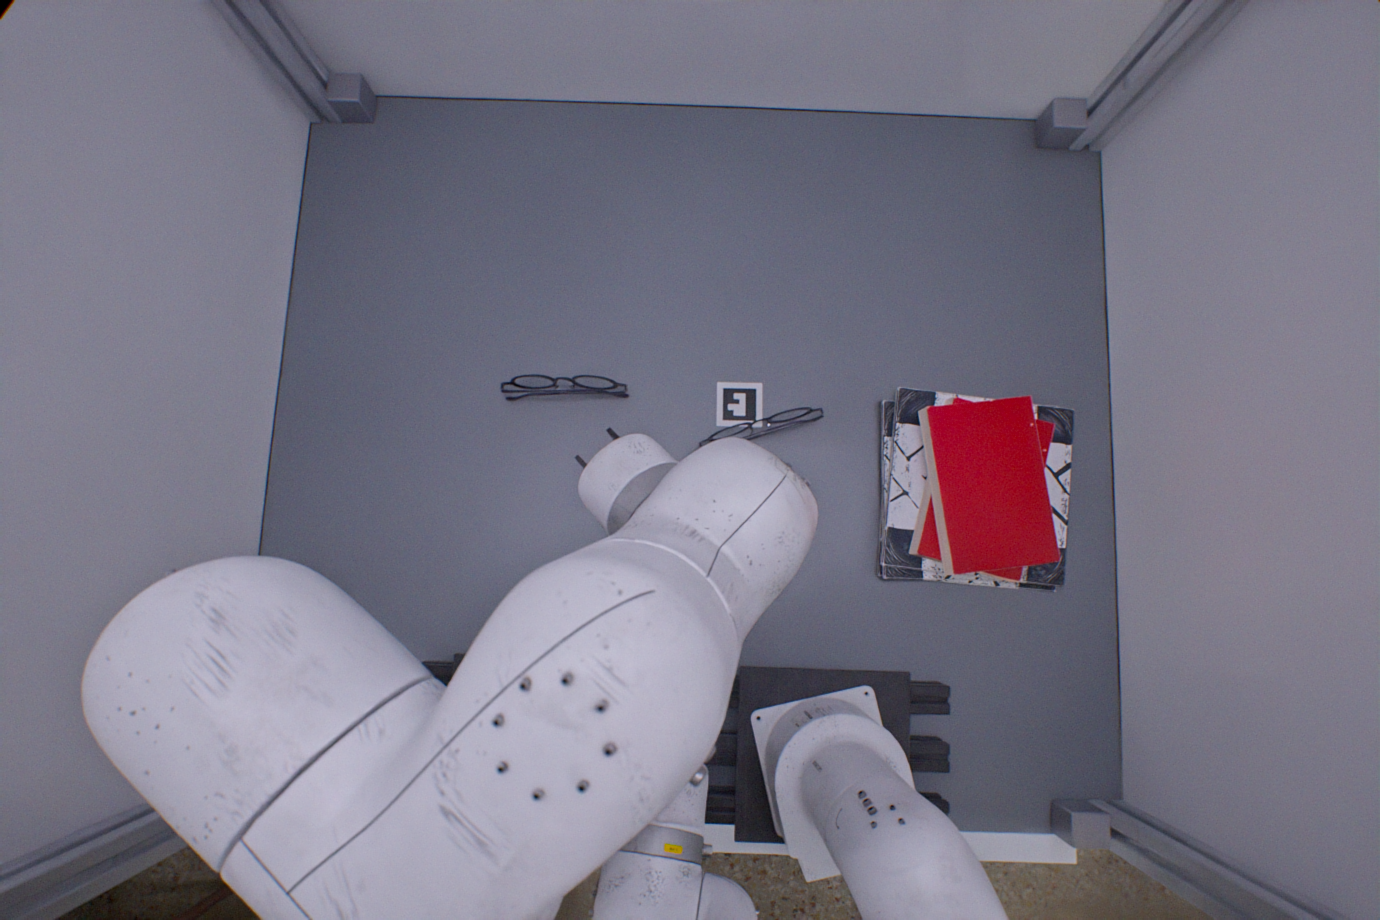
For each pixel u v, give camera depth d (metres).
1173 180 0.587
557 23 0.599
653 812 0.153
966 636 0.637
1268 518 0.477
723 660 0.167
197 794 0.154
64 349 0.432
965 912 0.309
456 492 0.652
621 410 0.662
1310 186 0.453
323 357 0.667
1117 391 0.654
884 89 0.666
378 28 0.610
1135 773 0.605
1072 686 0.632
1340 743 0.417
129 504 0.489
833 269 0.680
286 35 0.605
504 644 0.151
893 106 0.690
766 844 0.617
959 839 0.338
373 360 0.667
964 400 0.620
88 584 0.457
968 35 0.595
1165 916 1.342
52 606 0.431
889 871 0.323
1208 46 0.550
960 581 0.635
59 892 0.410
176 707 0.156
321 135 0.695
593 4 0.577
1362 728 0.403
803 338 0.671
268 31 0.575
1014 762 0.624
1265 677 0.474
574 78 0.667
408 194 0.688
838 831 0.386
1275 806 0.461
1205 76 0.553
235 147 0.585
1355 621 0.411
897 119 0.700
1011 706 0.630
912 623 0.639
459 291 0.676
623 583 0.156
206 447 0.567
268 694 0.162
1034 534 0.589
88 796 0.462
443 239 0.682
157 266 0.506
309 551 0.644
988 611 0.640
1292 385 0.462
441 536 0.646
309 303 0.674
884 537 0.622
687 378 0.666
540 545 0.646
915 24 0.585
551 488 0.652
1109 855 1.356
